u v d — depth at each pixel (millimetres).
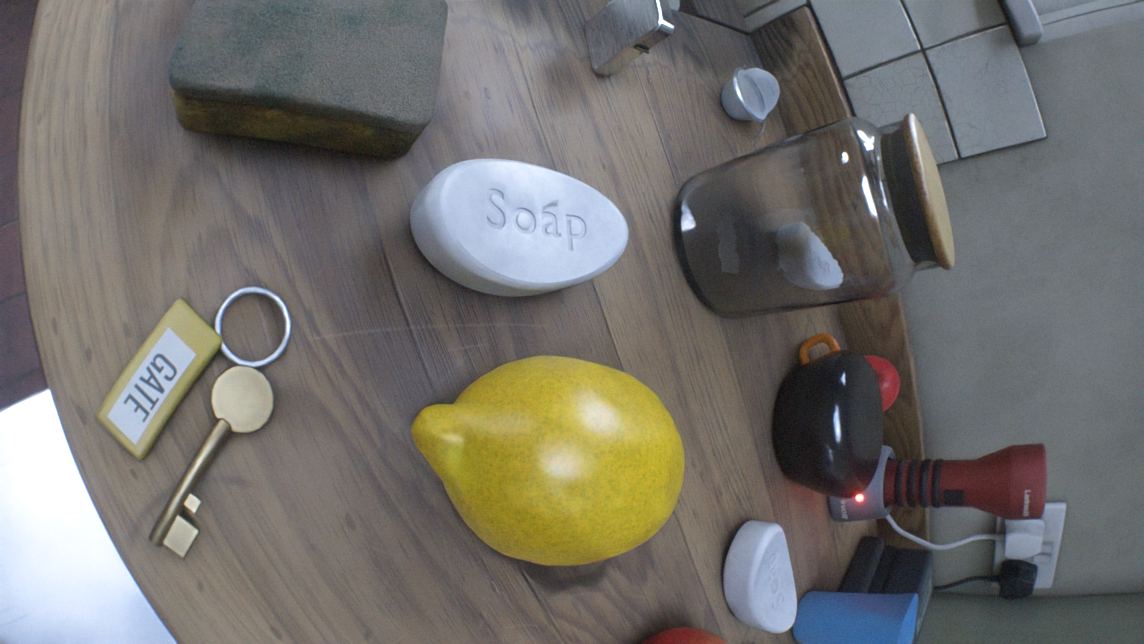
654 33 212
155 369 87
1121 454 286
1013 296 345
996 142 312
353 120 125
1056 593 349
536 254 173
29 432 105
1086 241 283
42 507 100
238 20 90
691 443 260
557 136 221
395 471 144
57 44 54
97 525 131
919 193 178
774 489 321
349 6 118
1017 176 313
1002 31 271
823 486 293
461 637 145
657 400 160
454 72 182
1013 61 275
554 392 131
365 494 134
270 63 100
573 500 118
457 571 152
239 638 88
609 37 231
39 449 109
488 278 157
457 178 145
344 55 118
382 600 129
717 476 273
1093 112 245
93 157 74
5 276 303
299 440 122
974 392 395
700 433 267
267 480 111
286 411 121
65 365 65
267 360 116
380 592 129
